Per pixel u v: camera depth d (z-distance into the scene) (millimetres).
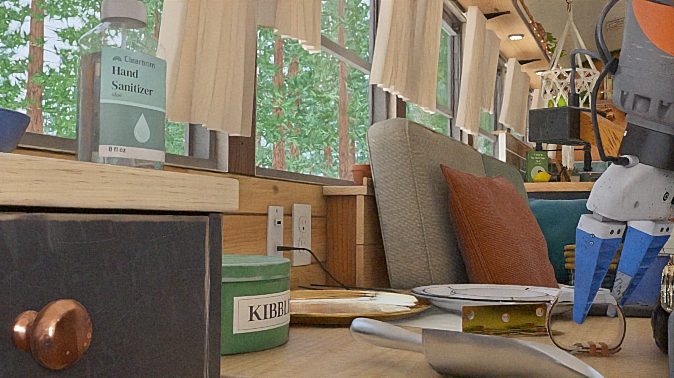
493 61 2653
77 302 341
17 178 328
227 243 1062
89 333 342
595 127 562
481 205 1330
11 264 337
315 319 804
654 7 543
